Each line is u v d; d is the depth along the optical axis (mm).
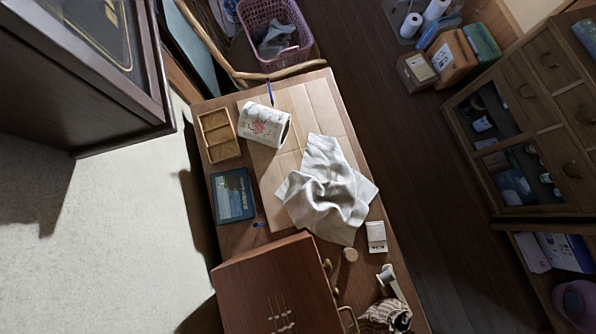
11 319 191
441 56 1528
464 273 1395
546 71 973
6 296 192
